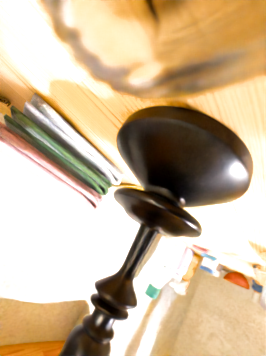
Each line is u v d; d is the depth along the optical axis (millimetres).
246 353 740
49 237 415
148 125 121
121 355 622
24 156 193
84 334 107
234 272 734
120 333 608
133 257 131
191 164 118
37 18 98
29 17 100
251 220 207
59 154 221
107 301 111
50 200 413
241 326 799
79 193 233
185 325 949
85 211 480
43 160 191
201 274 1059
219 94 91
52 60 127
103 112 162
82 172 238
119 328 602
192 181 125
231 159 108
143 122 123
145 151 133
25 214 374
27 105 187
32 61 138
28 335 385
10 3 98
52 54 121
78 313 480
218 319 872
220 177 119
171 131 113
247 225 227
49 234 415
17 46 129
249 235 256
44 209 404
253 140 105
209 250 538
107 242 537
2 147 228
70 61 120
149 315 723
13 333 363
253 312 802
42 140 204
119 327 602
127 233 590
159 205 112
